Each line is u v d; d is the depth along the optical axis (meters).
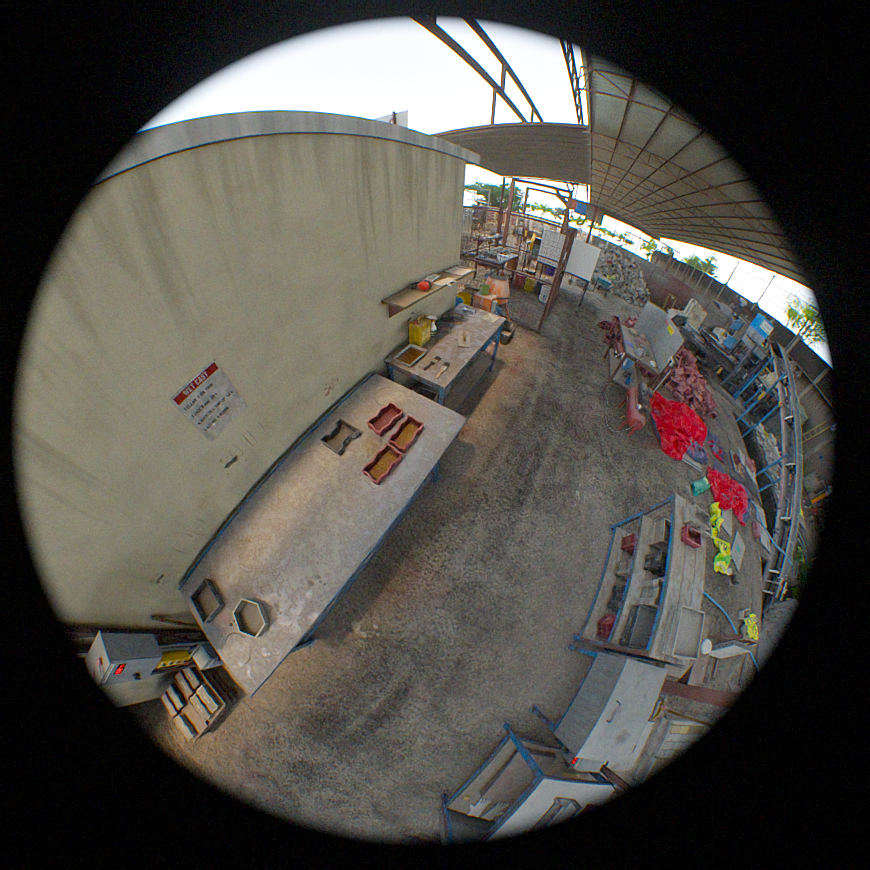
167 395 0.658
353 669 1.258
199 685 0.702
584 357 3.613
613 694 0.563
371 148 0.732
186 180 0.266
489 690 1.145
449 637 1.462
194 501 0.950
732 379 3.458
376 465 1.496
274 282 0.897
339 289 1.280
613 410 2.884
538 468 2.366
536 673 1.192
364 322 1.641
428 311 2.317
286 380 1.296
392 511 1.332
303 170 0.599
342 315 1.425
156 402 0.615
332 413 1.740
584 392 3.071
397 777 0.590
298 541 1.194
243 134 0.279
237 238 0.604
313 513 1.302
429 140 0.899
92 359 0.287
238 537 1.157
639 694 0.499
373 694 1.129
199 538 1.026
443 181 1.313
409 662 1.328
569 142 1.052
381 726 0.937
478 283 4.209
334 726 0.888
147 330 0.467
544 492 2.206
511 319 4.082
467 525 2.041
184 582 0.885
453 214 1.695
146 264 0.339
